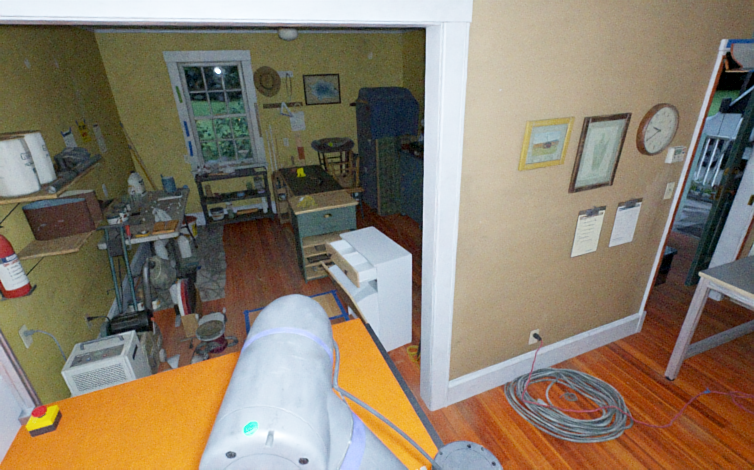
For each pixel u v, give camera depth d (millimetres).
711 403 2351
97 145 3606
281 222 5287
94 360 2065
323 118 5480
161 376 1510
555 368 2622
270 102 5129
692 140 2369
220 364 1562
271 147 5300
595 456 2058
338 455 396
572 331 2661
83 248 2882
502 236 2051
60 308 2391
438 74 1571
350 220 3699
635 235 2521
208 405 1372
